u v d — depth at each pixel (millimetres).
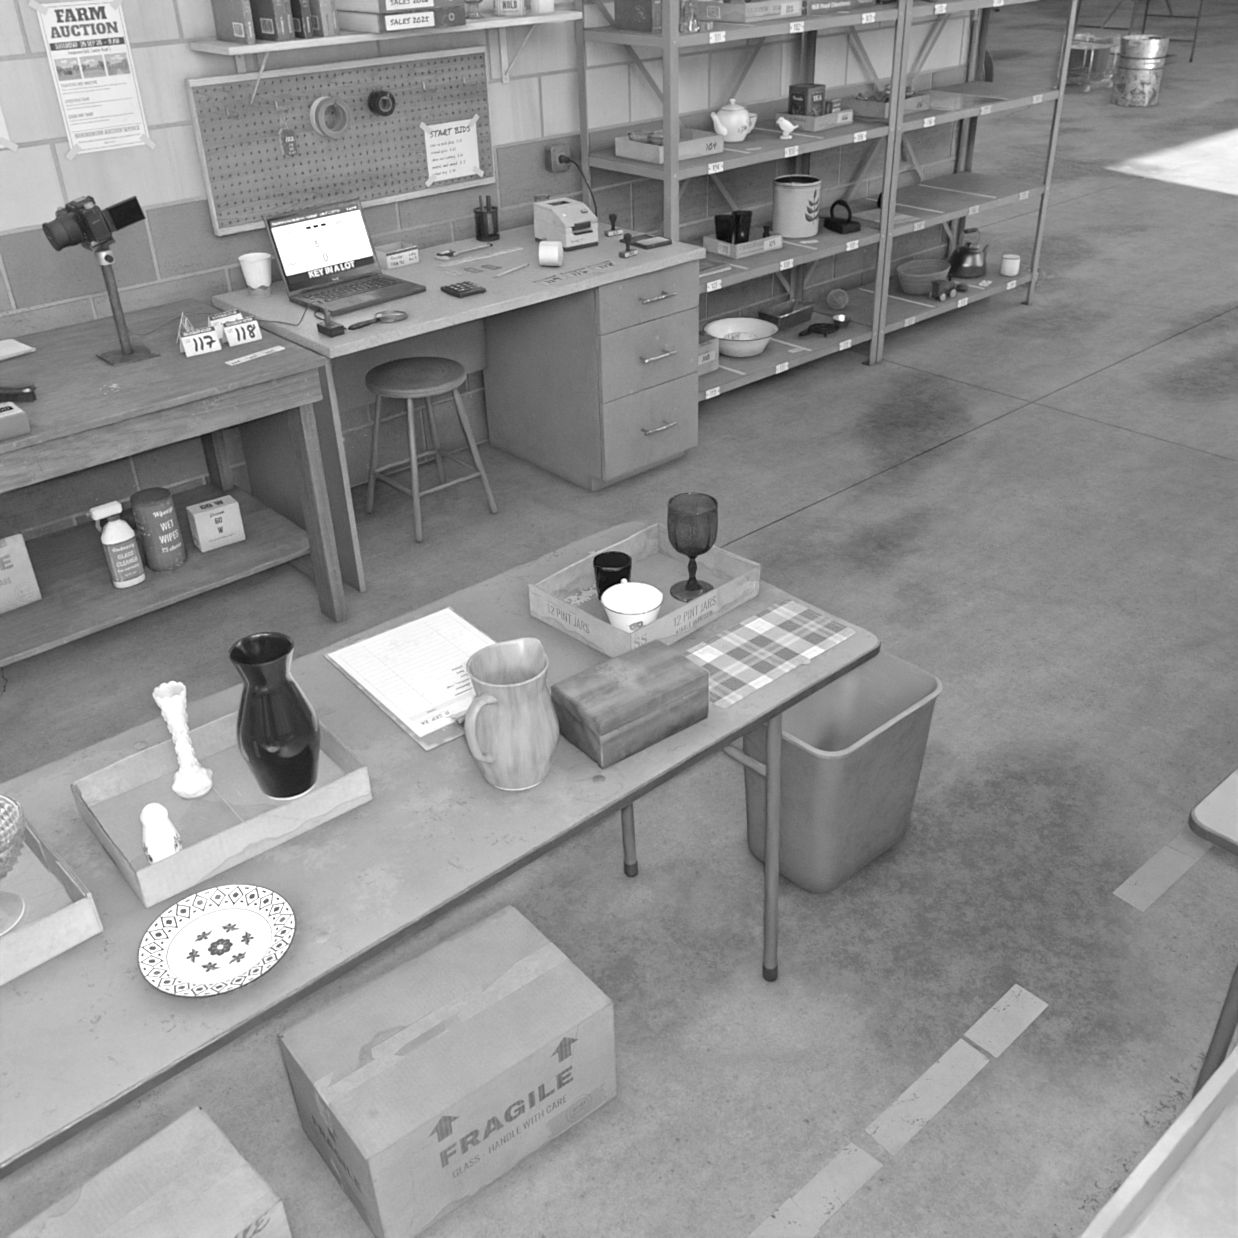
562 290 3596
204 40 3335
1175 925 2363
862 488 4100
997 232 7024
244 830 1470
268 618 3453
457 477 4256
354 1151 1753
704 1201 1890
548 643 1905
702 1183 1917
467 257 3897
